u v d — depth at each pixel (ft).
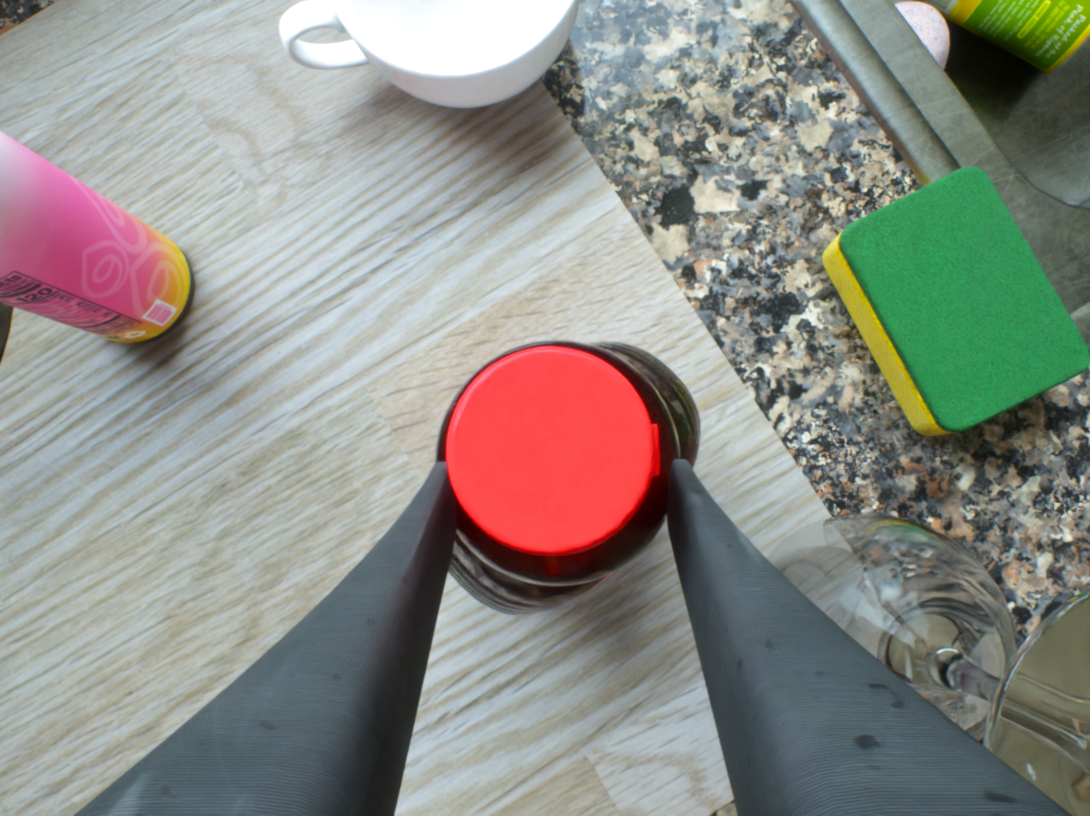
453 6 1.271
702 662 0.387
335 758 0.266
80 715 1.200
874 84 1.245
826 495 1.193
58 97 1.309
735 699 0.314
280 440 1.232
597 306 1.234
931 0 1.737
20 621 1.219
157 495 1.231
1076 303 1.201
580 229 1.248
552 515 0.404
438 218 1.260
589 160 1.260
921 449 1.195
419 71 1.068
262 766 0.257
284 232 1.268
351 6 1.094
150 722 1.194
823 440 1.202
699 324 1.224
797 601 0.342
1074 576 1.166
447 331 1.240
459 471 0.409
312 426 1.233
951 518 1.182
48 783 1.191
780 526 1.187
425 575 0.395
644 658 1.174
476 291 1.245
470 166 1.267
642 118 1.268
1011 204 1.221
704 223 1.246
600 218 1.249
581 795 1.157
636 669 1.173
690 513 0.431
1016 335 1.089
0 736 1.201
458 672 1.183
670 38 1.281
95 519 1.231
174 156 1.290
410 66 1.068
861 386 1.209
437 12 1.268
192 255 1.270
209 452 1.235
